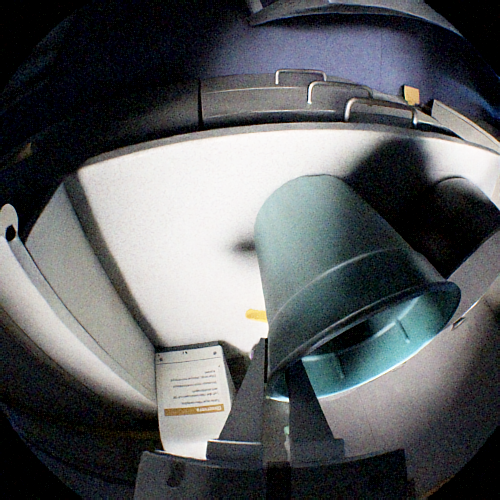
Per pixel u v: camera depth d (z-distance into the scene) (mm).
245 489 76
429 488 281
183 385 353
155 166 207
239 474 83
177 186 225
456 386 538
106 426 389
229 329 401
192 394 343
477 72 736
